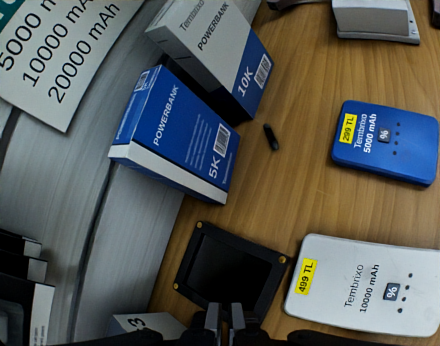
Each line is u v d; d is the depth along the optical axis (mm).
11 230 128
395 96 192
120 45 183
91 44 157
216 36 199
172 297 244
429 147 151
